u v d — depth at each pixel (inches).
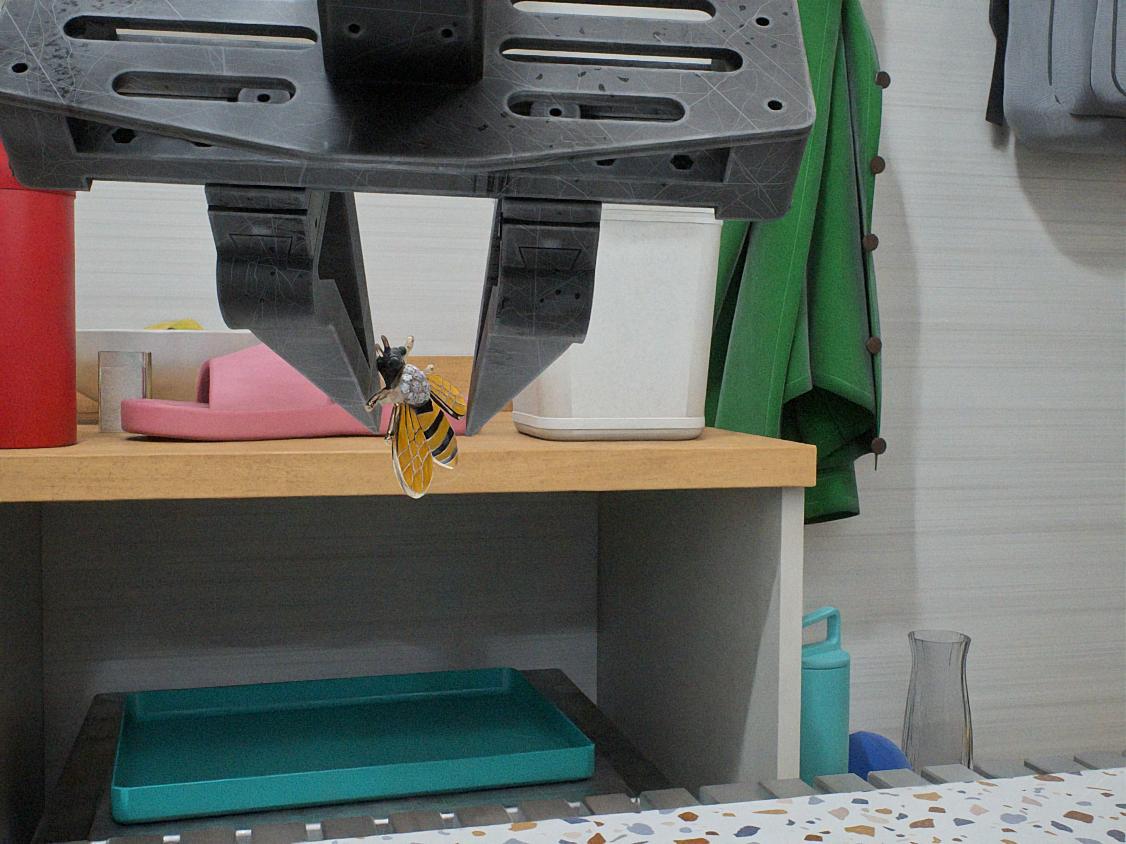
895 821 26.66
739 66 9.42
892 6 57.91
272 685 45.81
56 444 32.88
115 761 37.02
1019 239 60.13
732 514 40.22
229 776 38.70
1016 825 26.50
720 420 51.80
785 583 36.65
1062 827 26.41
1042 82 54.48
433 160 8.51
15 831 44.08
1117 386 61.87
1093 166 60.92
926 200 58.83
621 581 52.19
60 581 50.37
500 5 9.54
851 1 51.53
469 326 53.88
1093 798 28.15
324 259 11.52
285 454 32.21
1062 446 61.29
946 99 58.82
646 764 40.51
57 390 32.85
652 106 9.09
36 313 32.29
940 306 59.29
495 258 11.54
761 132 8.86
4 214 31.79
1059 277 60.77
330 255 11.49
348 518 53.04
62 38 9.00
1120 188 61.34
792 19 9.65
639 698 49.86
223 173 9.31
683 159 9.57
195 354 40.59
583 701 47.72
